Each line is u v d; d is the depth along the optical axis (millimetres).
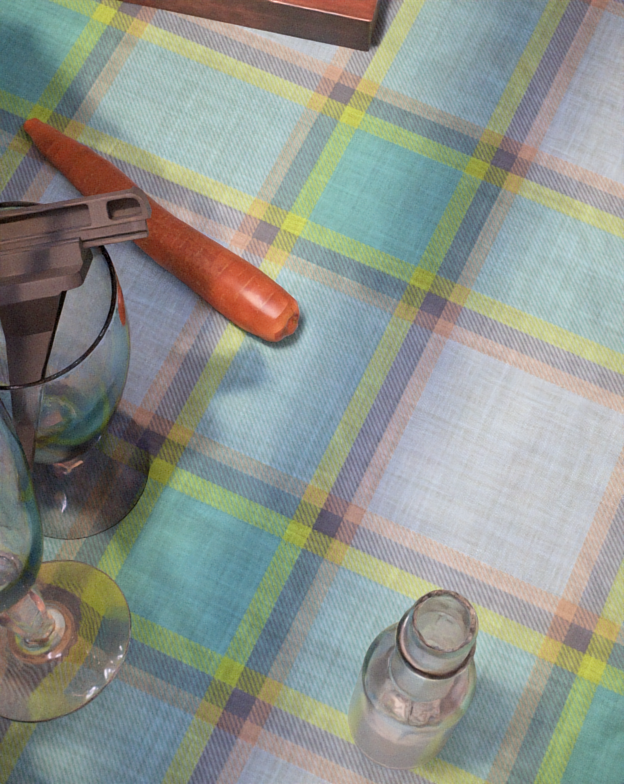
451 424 707
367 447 701
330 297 731
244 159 760
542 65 788
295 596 672
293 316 704
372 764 644
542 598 675
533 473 698
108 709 650
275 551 680
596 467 700
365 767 644
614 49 793
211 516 686
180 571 675
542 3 803
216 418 705
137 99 772
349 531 685
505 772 645
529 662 663
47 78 776
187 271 712
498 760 646
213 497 689
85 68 779
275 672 659
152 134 764
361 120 771
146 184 753
